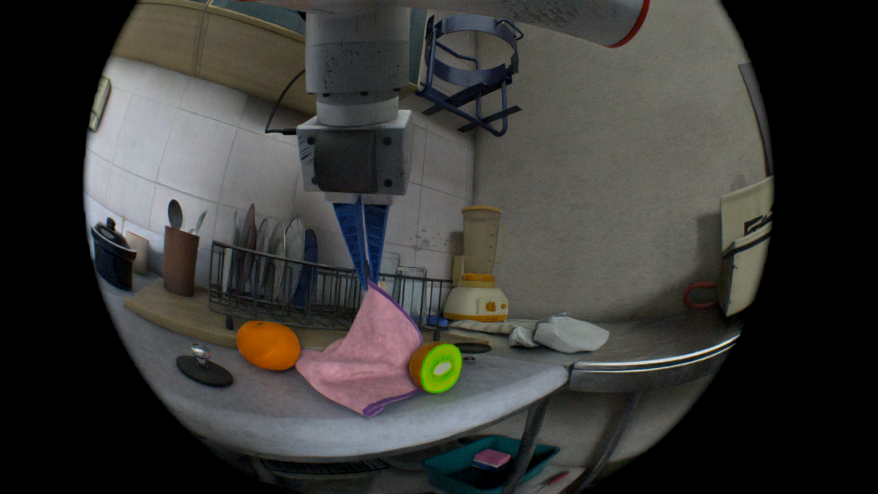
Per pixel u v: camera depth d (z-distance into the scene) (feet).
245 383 0.581
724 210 1.478
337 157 0.682
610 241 2.568
